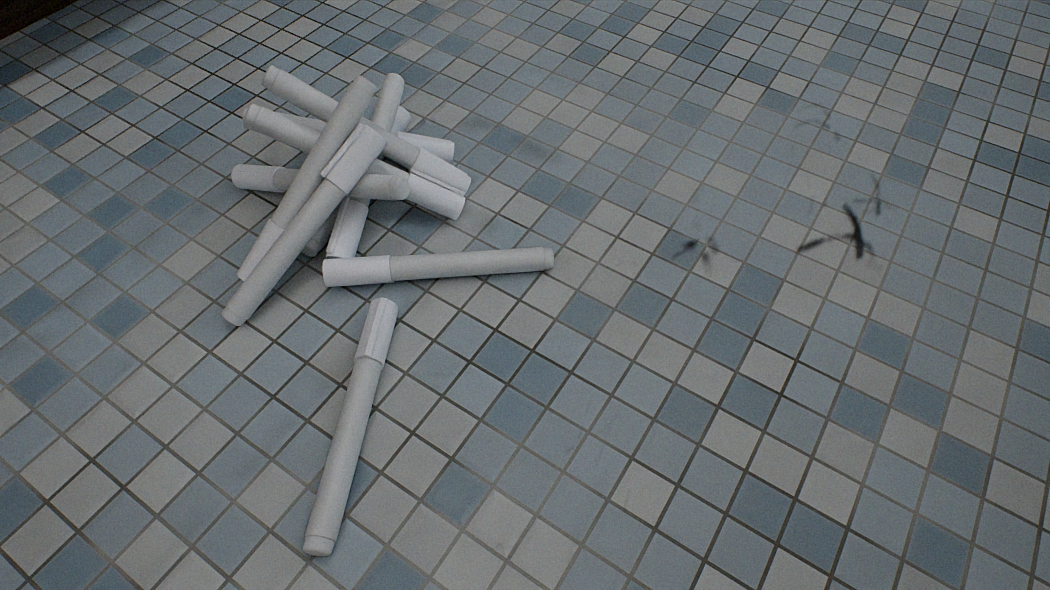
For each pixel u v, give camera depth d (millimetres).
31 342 355
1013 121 462
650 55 512
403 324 361
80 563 286
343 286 377
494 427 324
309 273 382
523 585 280
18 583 281
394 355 349
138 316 365
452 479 308
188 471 311
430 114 469
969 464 311
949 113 468
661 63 505
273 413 329
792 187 424
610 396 334
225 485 307
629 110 471
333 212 394
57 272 384
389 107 406
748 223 405
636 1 559
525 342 353
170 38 528
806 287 375
